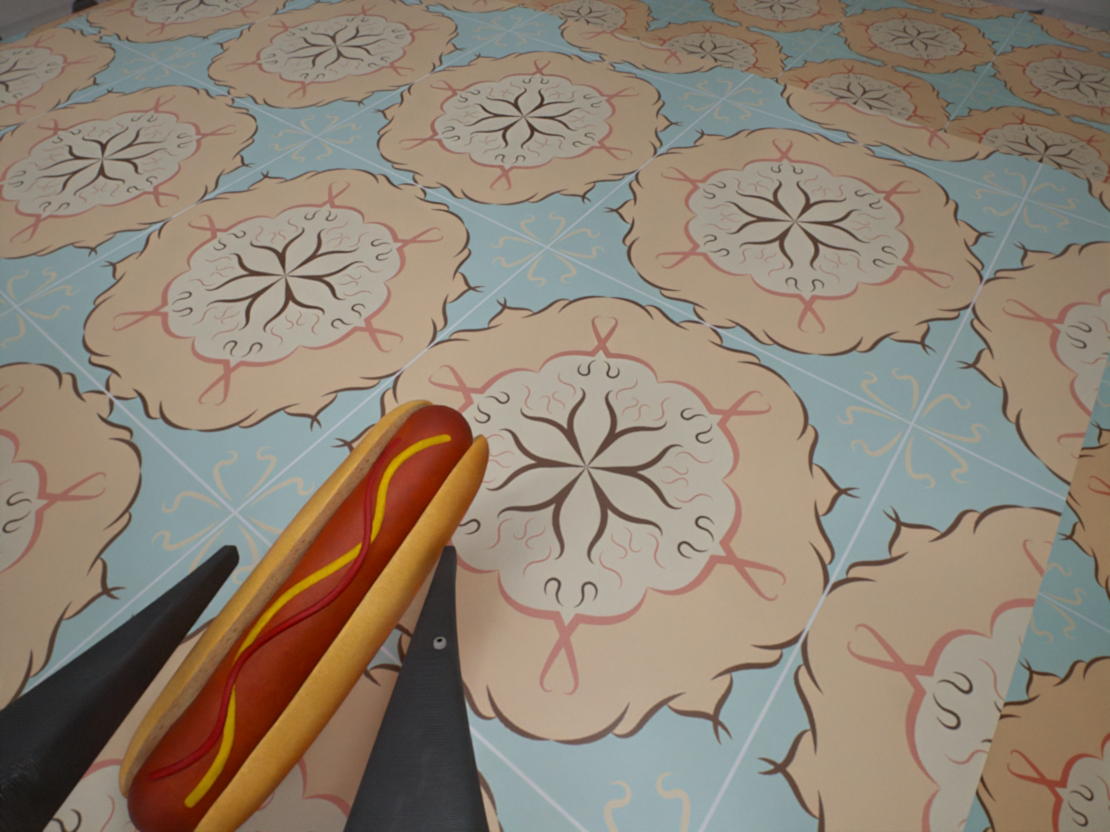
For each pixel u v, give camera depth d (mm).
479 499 276
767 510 270
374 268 372
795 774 209
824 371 317
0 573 259
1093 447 287
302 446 295
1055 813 201
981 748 212
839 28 566
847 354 323
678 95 492
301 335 340
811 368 318
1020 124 461
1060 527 263
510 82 511
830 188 412
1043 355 320
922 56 530
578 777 210
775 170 426
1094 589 247
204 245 389
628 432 296
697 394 309
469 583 253
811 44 547
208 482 284
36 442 300
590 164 435
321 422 303
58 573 258
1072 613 241
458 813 110
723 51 541
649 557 258
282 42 569
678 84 503
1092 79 502
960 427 294
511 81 512
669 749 215
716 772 210
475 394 312
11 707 132
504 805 206
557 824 202
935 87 496
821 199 405
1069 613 241
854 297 349
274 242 389
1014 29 561
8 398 317
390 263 375
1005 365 317
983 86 497
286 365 326
